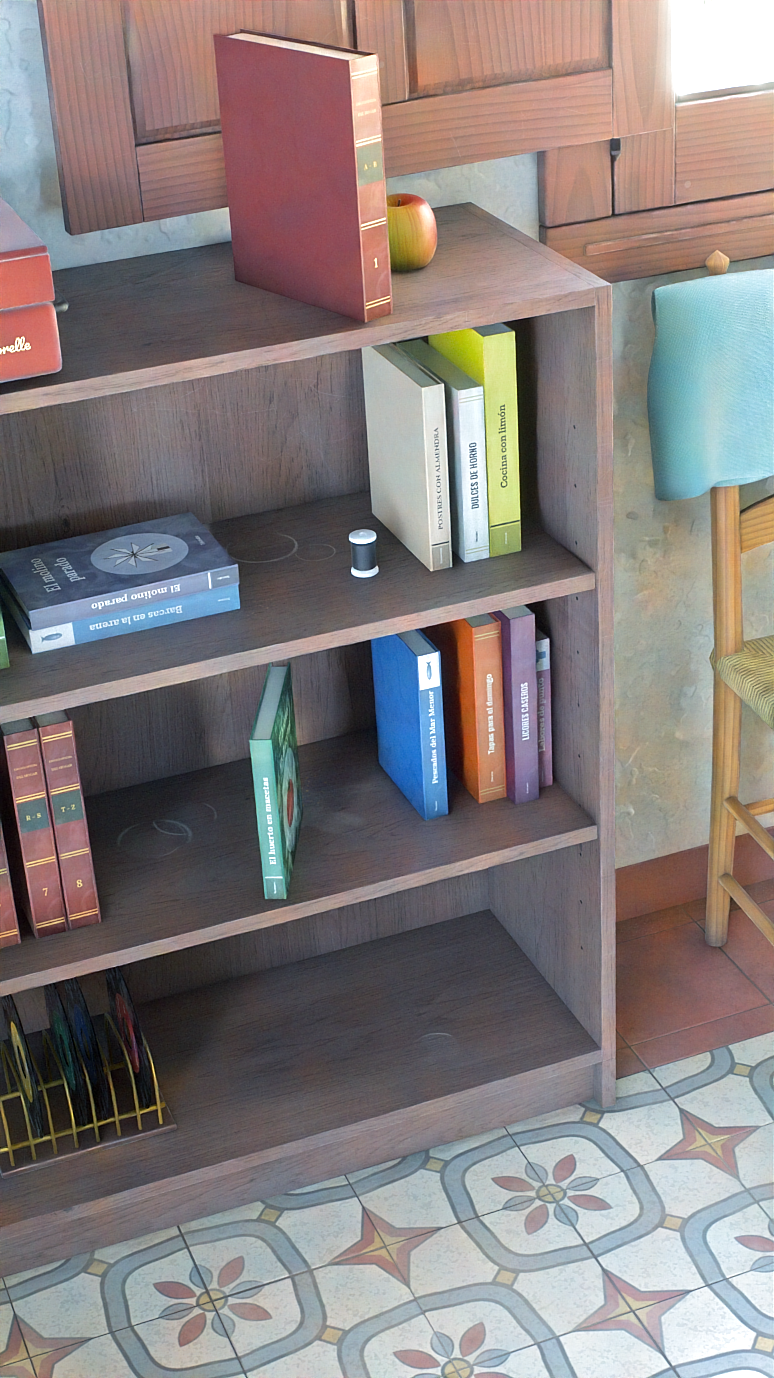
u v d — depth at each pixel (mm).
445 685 2401
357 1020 2546
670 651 2692
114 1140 2364
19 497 2258
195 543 2185
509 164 2323
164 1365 2193
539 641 2318
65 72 1987
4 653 2064
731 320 2377
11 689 2031
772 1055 2582
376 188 1934
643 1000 2694
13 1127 2393
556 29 2191
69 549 2190
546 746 2384
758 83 2376
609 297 2046
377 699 2424
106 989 2572
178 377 1918
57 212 2162
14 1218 2272
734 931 2814
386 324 1972
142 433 2278
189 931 2194
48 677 2049
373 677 2419
